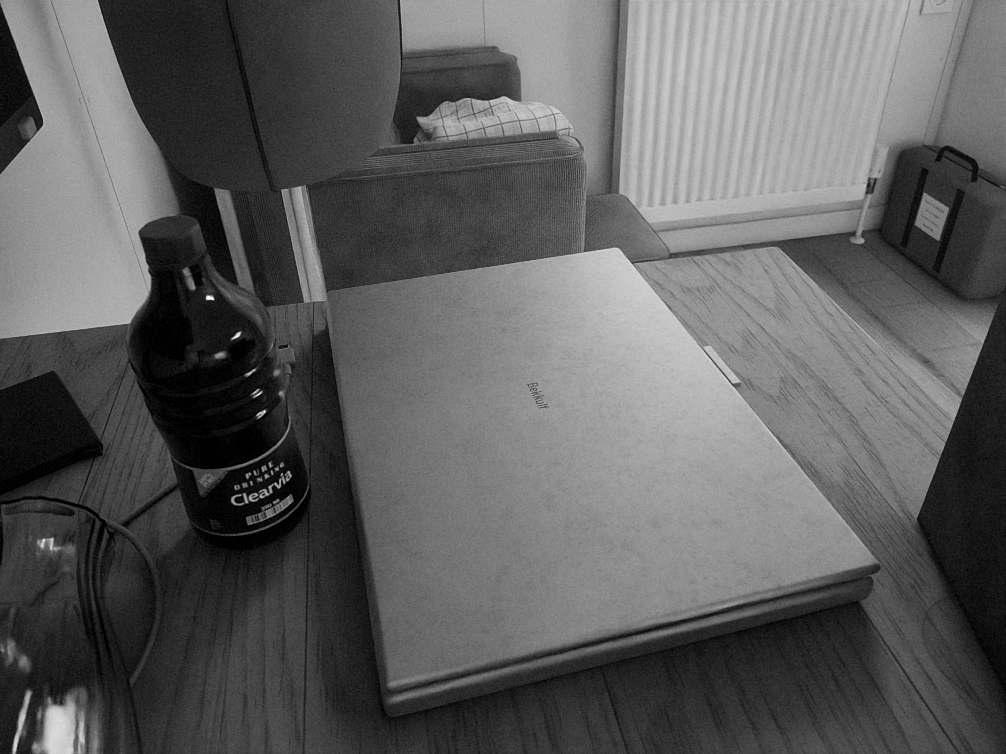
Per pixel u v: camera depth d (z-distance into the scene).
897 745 0.309
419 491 0.395
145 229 0.322
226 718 0.327
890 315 1.943
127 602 0.377
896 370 0.505
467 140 1.309
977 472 0.345
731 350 0.529
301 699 0.333
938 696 0.325
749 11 1.814
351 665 0.346
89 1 1.064
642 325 0.511
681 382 0.460
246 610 0.371
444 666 0.315
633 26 1.789
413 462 0.412
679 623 0.339
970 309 1.953
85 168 0.967
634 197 2.031
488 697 0.331
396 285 0.563
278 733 0.321
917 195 2.076
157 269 0.322
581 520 0.375
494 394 0.457
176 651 0.354
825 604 0.353
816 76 1.934
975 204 1.884
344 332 0.516
